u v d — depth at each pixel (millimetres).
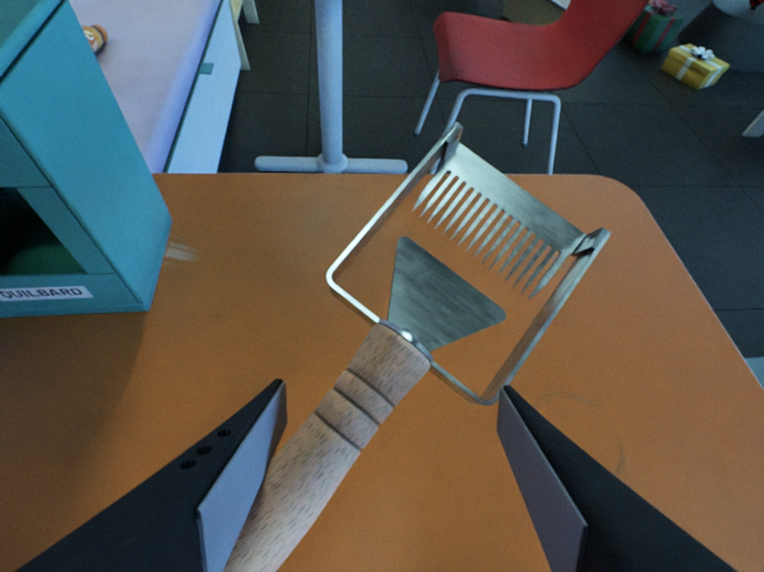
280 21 2244
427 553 241
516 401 146
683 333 345
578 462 109
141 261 306
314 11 2348
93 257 261
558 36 1314
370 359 149
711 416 304
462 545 245
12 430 262
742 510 268
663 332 344
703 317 357
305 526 136
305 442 140
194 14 1231
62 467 252
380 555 239
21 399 273
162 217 348
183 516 89
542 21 2304
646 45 2318
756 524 264
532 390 305
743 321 1308
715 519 264
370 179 426
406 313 187
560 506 101
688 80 2179
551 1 2110
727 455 288
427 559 239
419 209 406
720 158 1820
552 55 1282
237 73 1722
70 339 300
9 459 252
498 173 203
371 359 149
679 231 1526
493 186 203
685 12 2785
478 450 277
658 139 1869
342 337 318
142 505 91
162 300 324
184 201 388
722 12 2278
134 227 297
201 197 392
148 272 317
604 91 2082
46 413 269
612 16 1104
